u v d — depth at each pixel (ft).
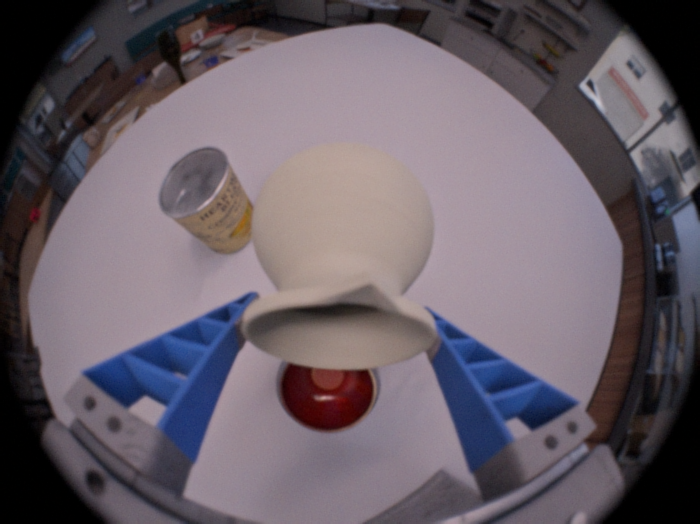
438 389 0.780
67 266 0.666
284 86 1.197
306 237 0.256
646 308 1.185
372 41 1.580
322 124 1.099
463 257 0.953
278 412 0.701
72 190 3.625
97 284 0.704
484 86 1.542
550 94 3.615
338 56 1.390
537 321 0.903
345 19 5.023
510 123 1.380
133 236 0.816
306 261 0.256
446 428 0.729
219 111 1.094
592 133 3.159
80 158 4.070
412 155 1.091
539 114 4.463
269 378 0.738
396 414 0.740
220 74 1.246
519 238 1.027
